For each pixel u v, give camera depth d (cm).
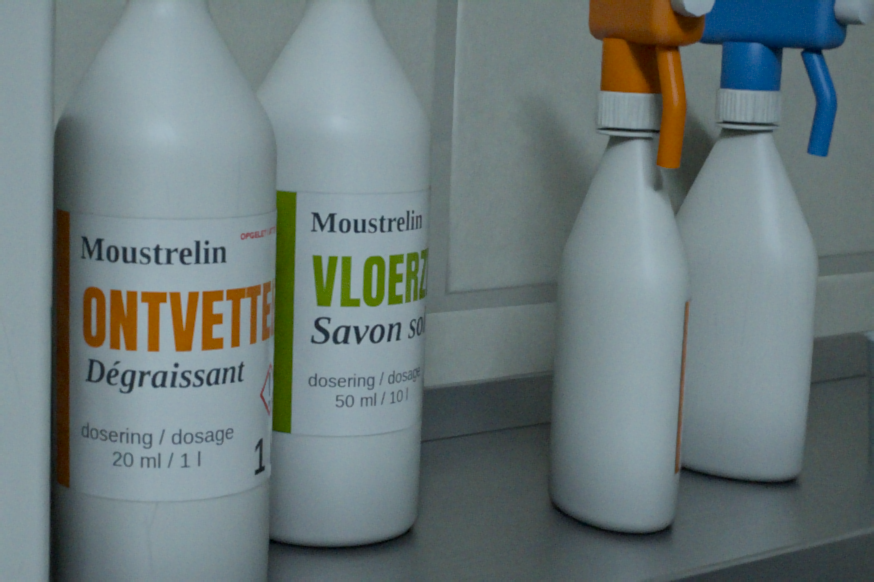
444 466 87.1
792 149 107.6
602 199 76.6
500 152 93.2
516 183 94.2
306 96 70.1
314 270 70.4
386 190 70.6
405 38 88.3
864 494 84.6
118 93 59.8
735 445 85.7
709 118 102.6
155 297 59.9
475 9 90.7
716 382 85.8
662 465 75.8
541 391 96.6
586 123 96.7
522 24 92.8
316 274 70.5
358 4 71.6
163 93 59.7
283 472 72.2
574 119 96.1
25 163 52.8
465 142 91.6
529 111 94.0
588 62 96.1
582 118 96.4
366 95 70.3
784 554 75.4
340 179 69.9
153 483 61.0
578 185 97.0
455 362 93.6
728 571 73.3
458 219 92.1
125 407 60.6
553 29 94.1
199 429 61.1
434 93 90.1
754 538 76.7
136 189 59.3
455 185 91.6
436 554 72.8
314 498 72.1
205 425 61.2
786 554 75.5
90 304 60.5
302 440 71.7
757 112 84.6
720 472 86.4
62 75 77.1
